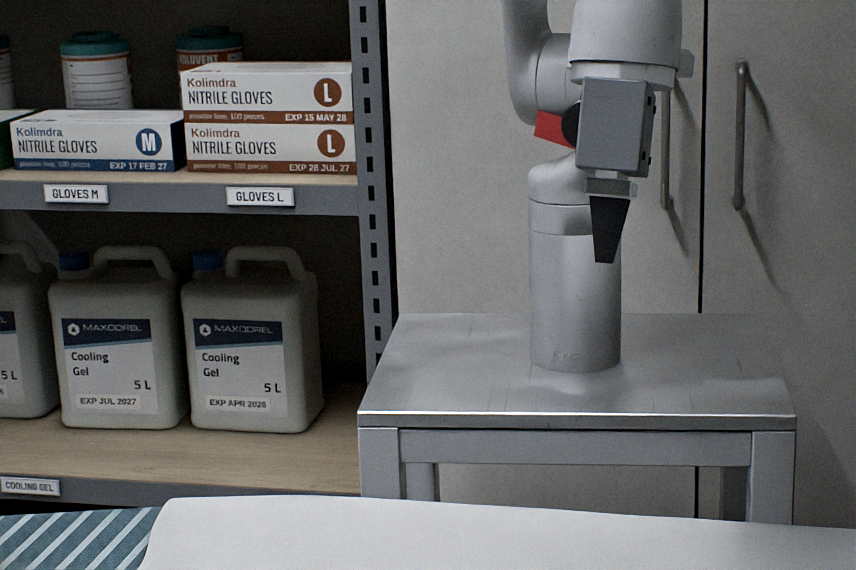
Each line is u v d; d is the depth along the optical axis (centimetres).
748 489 134.7
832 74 163.7
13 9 238.0
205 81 192.1
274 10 228.7
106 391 221.7
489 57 171.5
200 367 219.1
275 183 187.7
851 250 168.9
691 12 165.1
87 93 212.1
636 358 146.4
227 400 219.6
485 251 178.4
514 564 101.9
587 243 139.1
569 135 96.6
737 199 165.8
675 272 174.1
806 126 166.0
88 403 222.7
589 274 140.0
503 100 172.6
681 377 140.5
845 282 170.1
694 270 173.5
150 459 211.7
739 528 105.7
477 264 179.1
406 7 171.9
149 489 204.5
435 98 174.3
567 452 133.6
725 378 139.9
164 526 109.7
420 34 172.5
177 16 232.4
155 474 206.3
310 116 190.0
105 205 193.4
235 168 194.5
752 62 165.2
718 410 131.7
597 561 102.0
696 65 166.7
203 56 213.2
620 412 132.0
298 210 187.8
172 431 222.3
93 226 246.1
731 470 161.3
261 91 190.6
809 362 173.7
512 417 133.0
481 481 187.3
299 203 187.5
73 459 212.7
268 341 215.3
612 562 101.8
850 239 168.5
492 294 179.8
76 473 207.6
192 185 189.9
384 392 139.2
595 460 133.5
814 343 172.9
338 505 111.9
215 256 218.8
